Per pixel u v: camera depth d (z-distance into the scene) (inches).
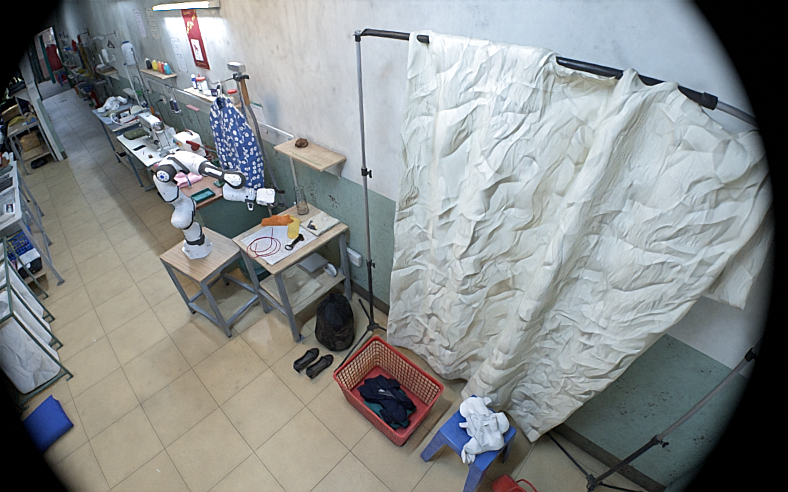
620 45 34.85
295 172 99.66
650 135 30.03
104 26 171.34
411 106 47.80
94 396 84.12
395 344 86.64
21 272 108.30
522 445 74.83
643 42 33.06
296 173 99.55
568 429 72.85
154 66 132.86
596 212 37.46
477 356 72.03
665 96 27.31
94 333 100.29
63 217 151.46
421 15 49.66
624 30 33.77
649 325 38.17
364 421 80.76
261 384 88.40
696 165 26.76
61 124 263.27
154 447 74.99
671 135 27.77
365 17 56.56
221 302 110.18
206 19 91.77
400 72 57.70
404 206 59.15
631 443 61.44
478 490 68.18
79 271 122.24
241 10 78.73
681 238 31.09
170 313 106.78
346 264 99.31
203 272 86.01
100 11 165.17
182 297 101.64
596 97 33.76
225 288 114.88
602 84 32.56
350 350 95.87
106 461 71.25
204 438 77.31
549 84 35.00
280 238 87.43
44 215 153.74
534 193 42.94
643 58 33.88
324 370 91.34
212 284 109.76
